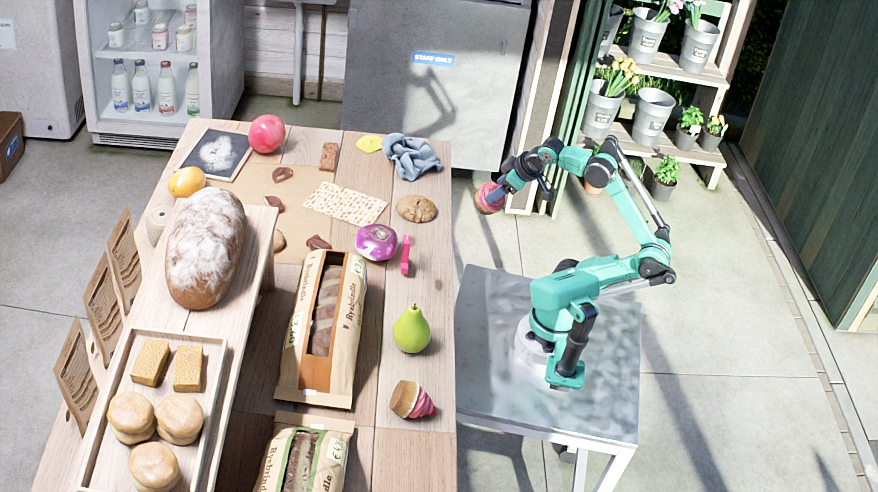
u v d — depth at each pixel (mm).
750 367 2586
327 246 1554
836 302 2826
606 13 2535
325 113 3578
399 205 1696
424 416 1271
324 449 1073
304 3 3369
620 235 3117
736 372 2559
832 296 2863
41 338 2250
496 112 2996
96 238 2675
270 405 1242
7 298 2356
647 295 2837
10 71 2854
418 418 1266
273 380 1286
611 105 3269
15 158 2941
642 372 2519
